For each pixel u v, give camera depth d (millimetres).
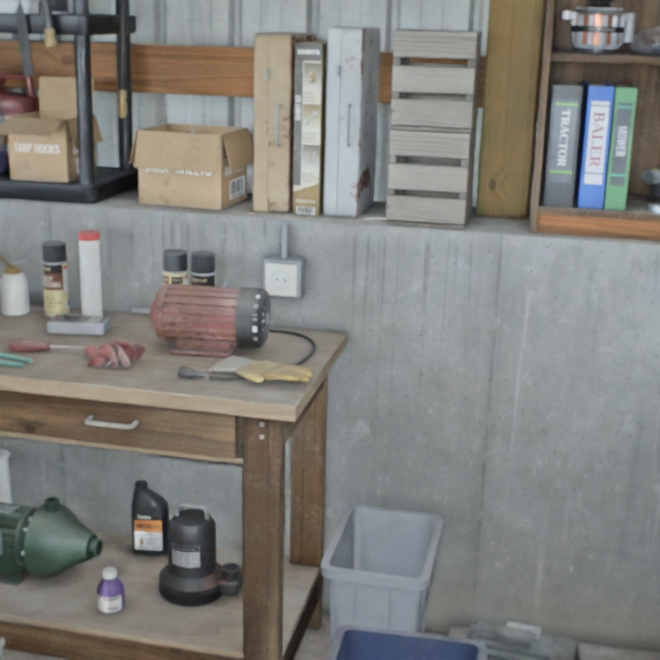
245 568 2422
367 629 2497
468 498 2822
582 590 2825
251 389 2327
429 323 2709
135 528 2893
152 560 2900
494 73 2711
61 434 2416
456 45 2515
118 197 2950
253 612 2451
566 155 2564
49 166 2860
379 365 2771
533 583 2851
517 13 2657
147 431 2364
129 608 2665
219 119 3088
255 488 2357
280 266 2696
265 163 2746
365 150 2768
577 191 2677
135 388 2313
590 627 2851
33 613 2629
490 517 2824
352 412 2825
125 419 2367
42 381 2353
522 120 2729
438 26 2880
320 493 2821
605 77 2762
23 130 2766
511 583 2865
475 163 2963
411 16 2888
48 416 2410
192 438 2344
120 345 2464
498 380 2711
